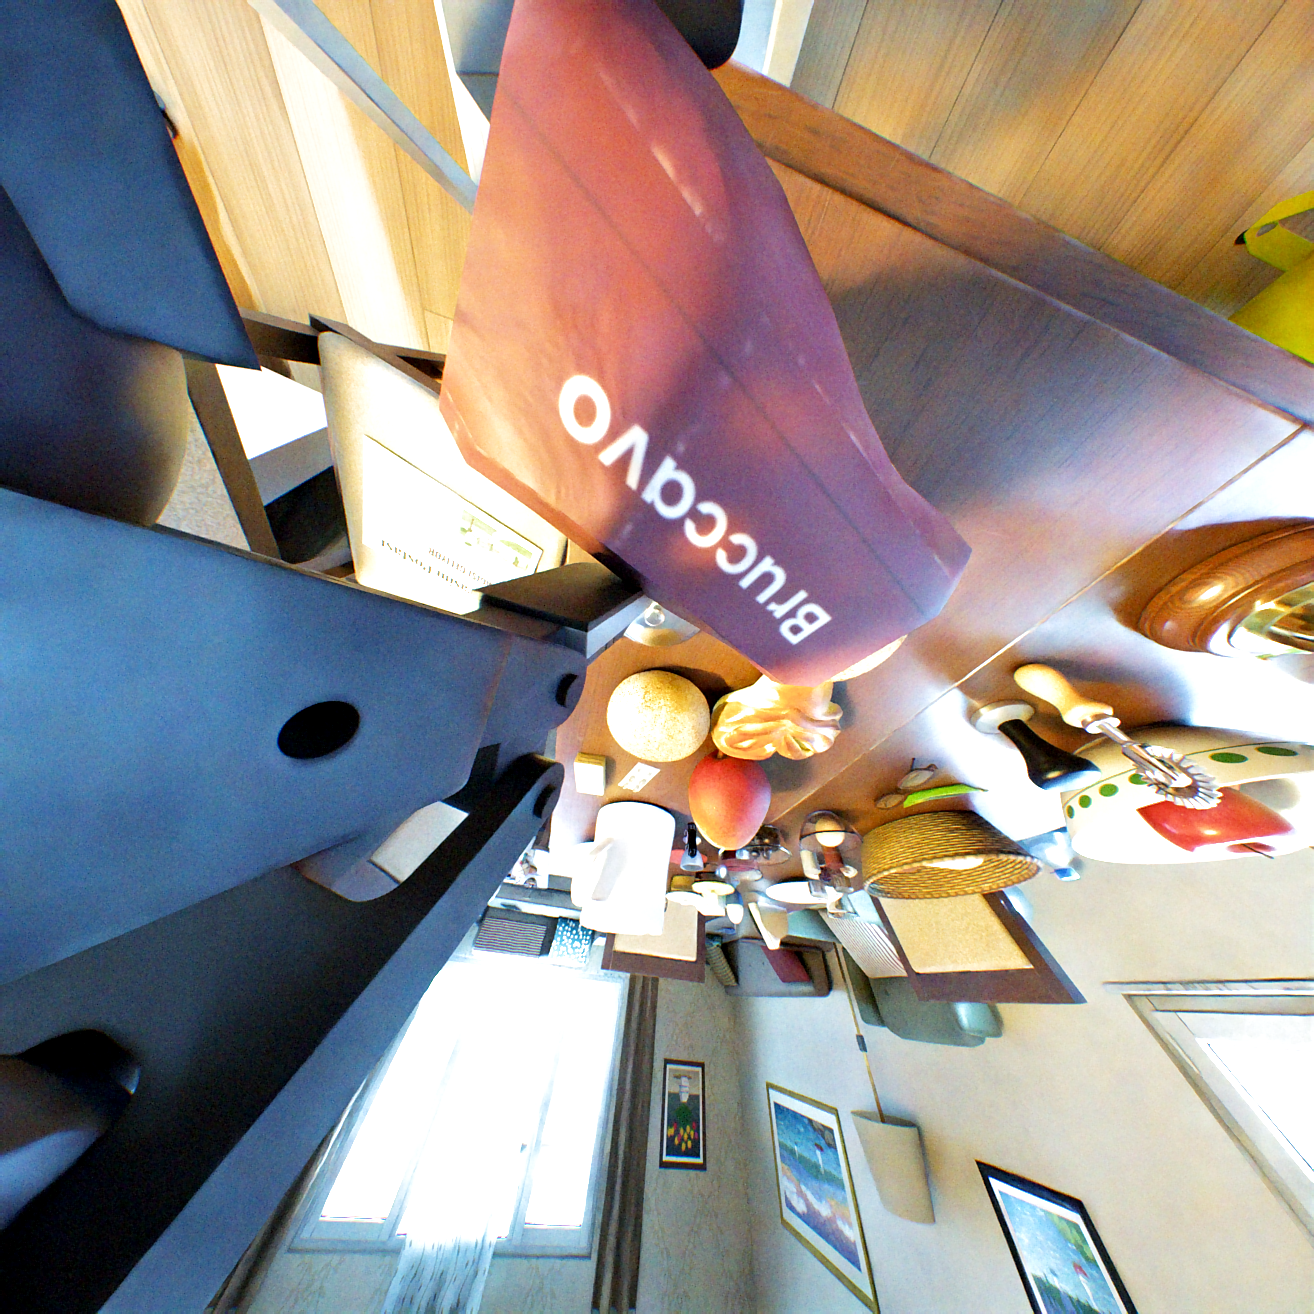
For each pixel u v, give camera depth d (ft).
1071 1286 3.743
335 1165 7.531
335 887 1.475
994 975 2.264
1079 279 0.534
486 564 1.842
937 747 1.264
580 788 1.643
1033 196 1.733
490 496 1.599
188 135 1.829
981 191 0.488
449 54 1.257
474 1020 9.765
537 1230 7.610
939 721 1.161
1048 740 1.180
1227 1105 3.207
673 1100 9.586
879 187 0.492
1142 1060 3.695
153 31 1.630
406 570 1.933
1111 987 3.966
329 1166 7.536
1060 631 0.875
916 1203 4.777
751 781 1.162
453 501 1.616
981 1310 4.356
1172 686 0.967
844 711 1.168
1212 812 0.914
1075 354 0.529
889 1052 6.287
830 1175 6.743
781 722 1.038
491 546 1.764
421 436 1.448
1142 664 0.924
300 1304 6.400
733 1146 9.276
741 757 1.174
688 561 0.177
